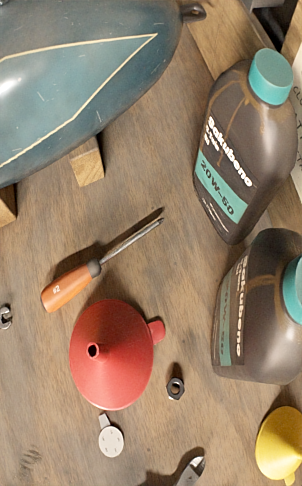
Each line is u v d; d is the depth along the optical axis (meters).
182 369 0.387
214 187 0.360
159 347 0.393
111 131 0.462
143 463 0.360
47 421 0.370
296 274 0.175
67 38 0.257
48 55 0.254
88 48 0.272
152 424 0.371
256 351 0.214
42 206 0.435
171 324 0.400
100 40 0.276
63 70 0.268
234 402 0.377
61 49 0.258
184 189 0.440
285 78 0.209
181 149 0.455
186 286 0.410
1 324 0.391
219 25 0.399
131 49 0.305
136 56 0.316
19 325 0.397
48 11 0.245
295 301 0.174
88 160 0.393
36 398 0.376
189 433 0.369
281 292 0.193
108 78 0.305
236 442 0.365
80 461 0.359
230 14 0.356
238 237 0.385
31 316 0.400
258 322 0.214
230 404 0.376
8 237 0.425
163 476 0.356
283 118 0.230
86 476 0.354
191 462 0.352
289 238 0.211
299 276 0.175
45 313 0.401
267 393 0.378
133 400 0.368
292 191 0.350
